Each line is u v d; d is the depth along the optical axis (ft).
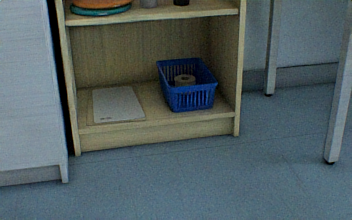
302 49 6.154
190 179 4.436
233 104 5.022
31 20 3.564
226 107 5.093
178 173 4.529
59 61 5.176
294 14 5.889
